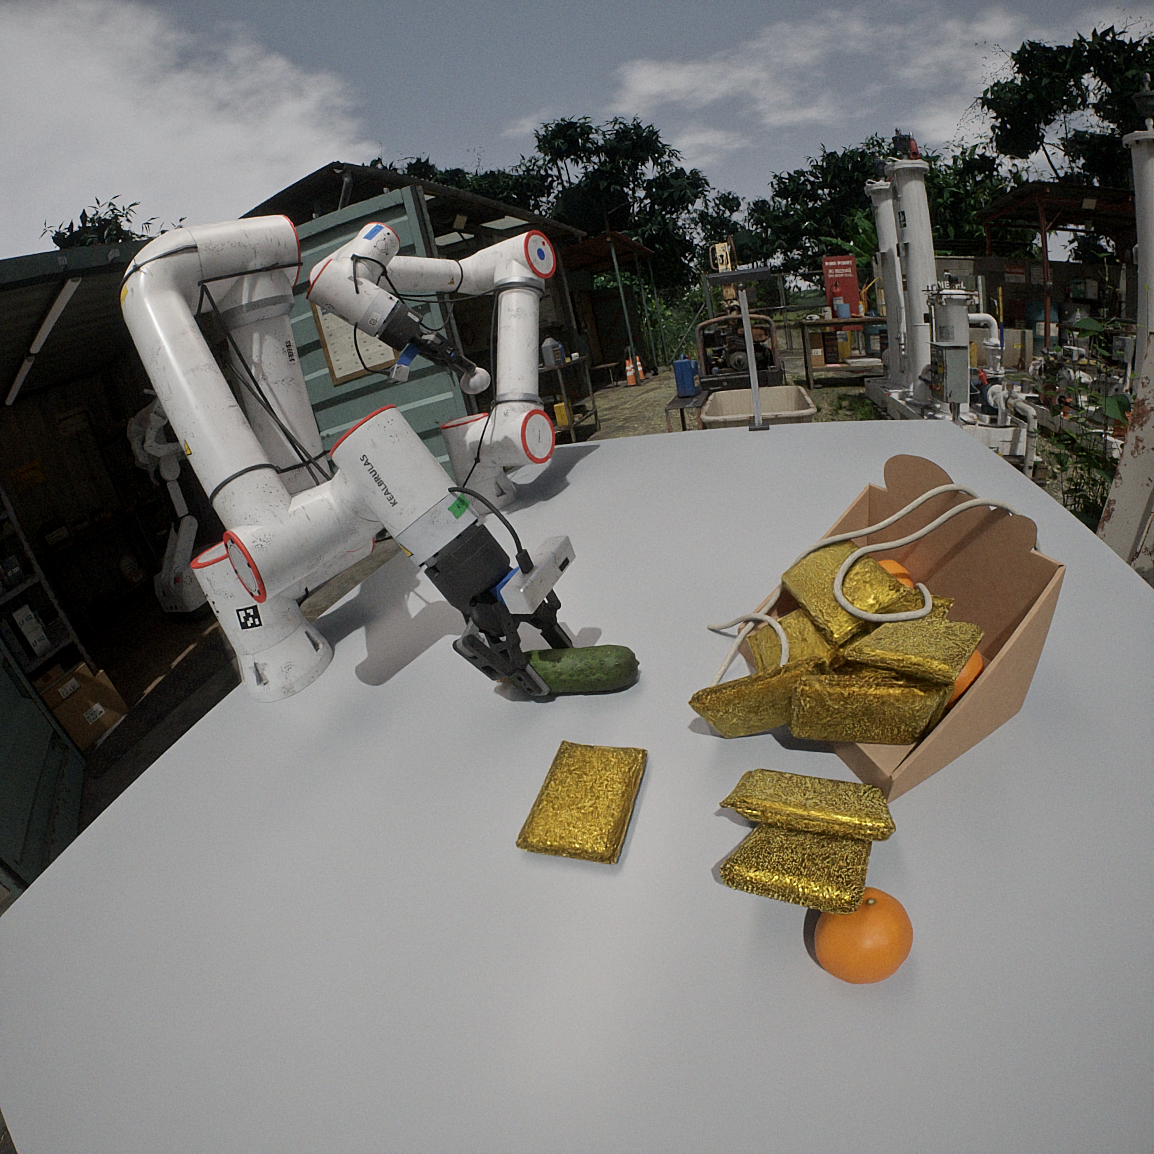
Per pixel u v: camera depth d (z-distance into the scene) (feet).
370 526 1.614
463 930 1.001
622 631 1.995
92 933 0.959
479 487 3.710
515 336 3.247
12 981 0.738
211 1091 0.609
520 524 3.366
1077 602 1.370
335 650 2.354
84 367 10.720
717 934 0.881
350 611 2.727
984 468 2.649
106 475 12.437
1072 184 10.876
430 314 9.432
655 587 2.246
